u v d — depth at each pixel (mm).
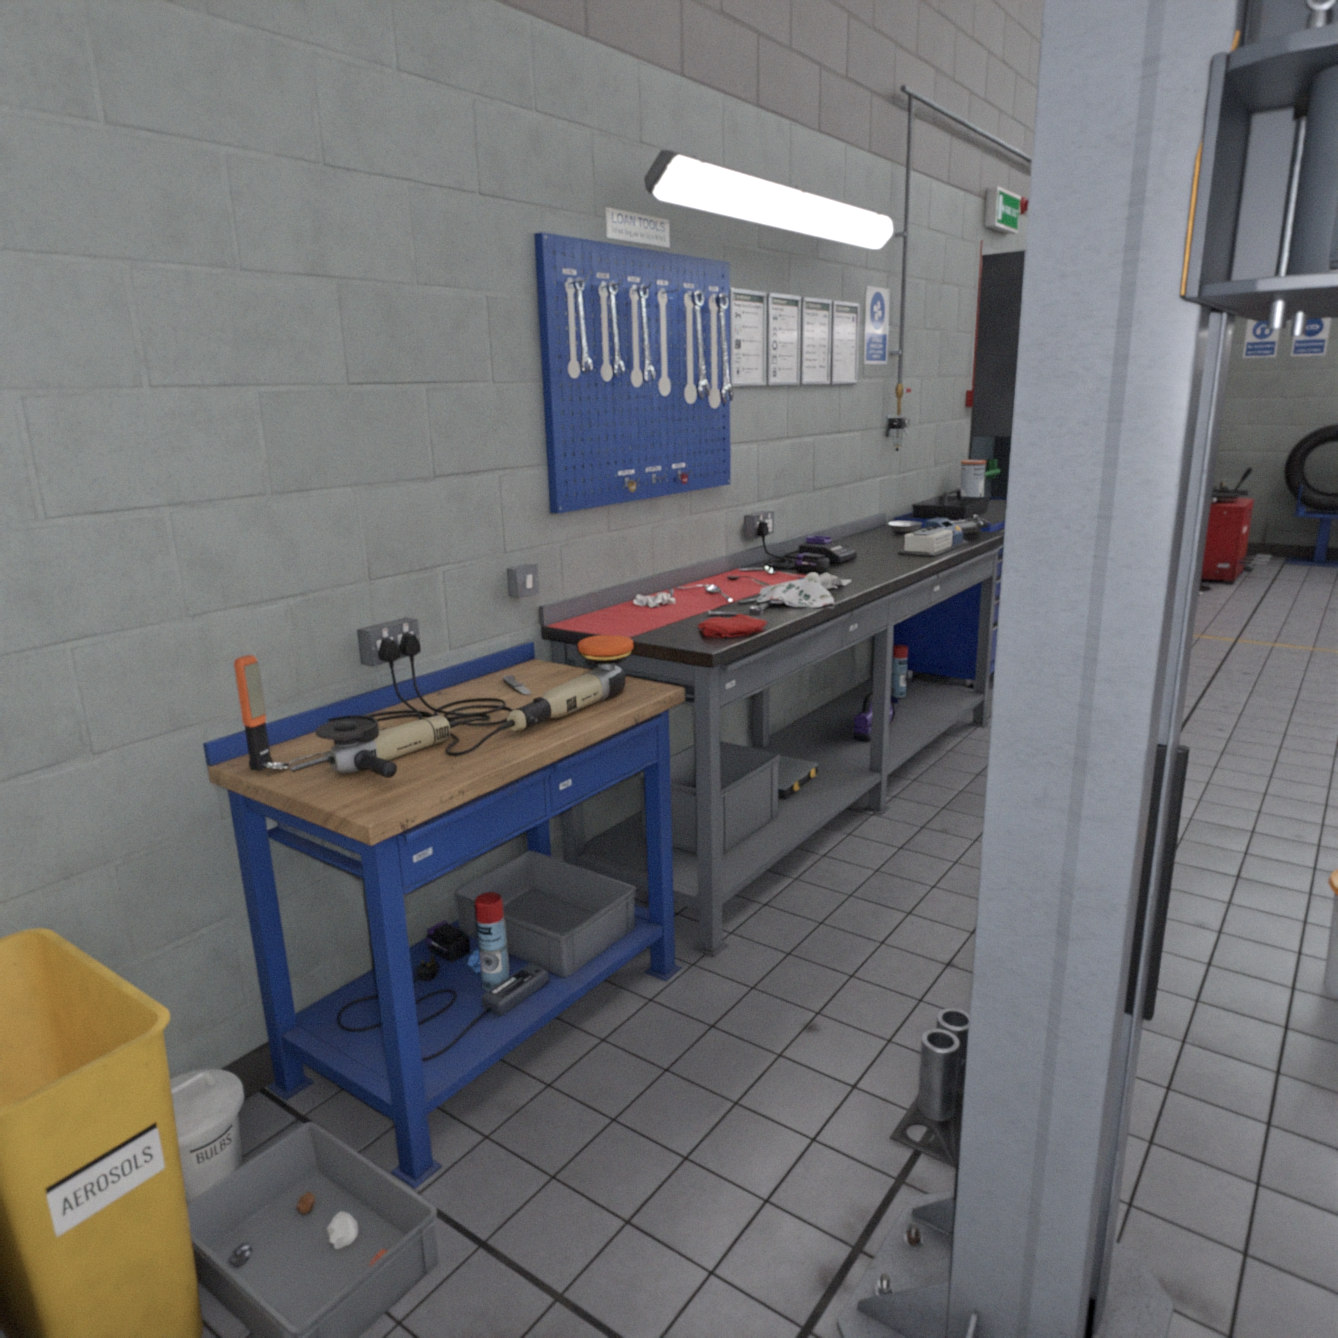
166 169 1805
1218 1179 1935
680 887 2806
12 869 1765
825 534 4149
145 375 1830
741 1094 2204
